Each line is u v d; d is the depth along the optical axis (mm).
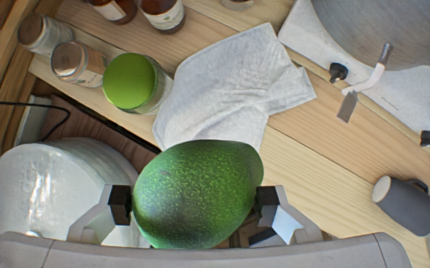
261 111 466
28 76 517
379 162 494
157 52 484
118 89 354
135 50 484
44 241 101
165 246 136
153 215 131
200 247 141
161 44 483
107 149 570
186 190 133
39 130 614
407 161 494
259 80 475
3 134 495
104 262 98
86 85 441
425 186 482
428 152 493
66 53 371
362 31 311
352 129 491
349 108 337
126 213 139
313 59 464
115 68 352
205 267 101
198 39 482
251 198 160
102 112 490
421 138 452
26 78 508
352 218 500
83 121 624
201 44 483
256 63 483
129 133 1393
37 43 377
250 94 458
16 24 388
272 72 479
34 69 485
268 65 483
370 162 494
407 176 496
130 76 353
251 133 490
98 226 130
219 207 137
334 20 349
